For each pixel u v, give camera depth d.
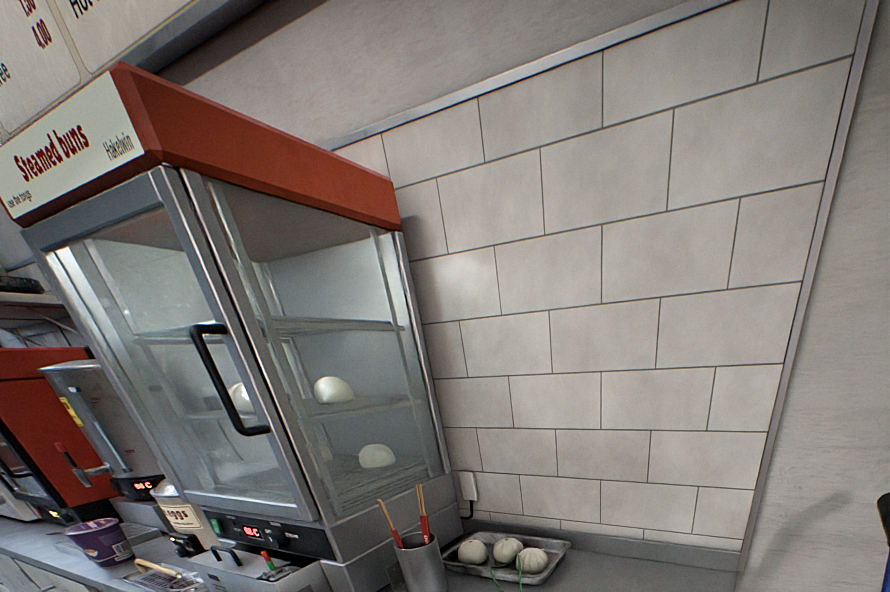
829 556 0.710
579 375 0.719
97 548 0.950
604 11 0.489
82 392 0.991
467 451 0.907
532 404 0.785
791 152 0.483
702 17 0.458
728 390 0.637
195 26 0.661
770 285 0.552
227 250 0.470
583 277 0.638
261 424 0.556
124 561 0.996
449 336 0.782
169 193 0.422
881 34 0.420
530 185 0.605
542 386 0.758
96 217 0.482
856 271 0.516
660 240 0.576
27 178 0.492
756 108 0.476
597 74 0.516
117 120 0.399
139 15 0.699
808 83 0.451
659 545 0.820
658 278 0.599
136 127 0.395
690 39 0.470
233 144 0.456
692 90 0.489
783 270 0.539
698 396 0.659
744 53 0.459
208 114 0.432
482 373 0.794
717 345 0.612
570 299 0.662
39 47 0.811
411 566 0.716
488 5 0.528
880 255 0.500
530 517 0.930
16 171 0.494
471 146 0.610
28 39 0.811
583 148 0.558
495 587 0.789
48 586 1.140
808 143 0.474
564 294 0.662
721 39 0.460
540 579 0.770
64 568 1.000
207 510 0.791
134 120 0.392
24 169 0.487
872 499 0.638
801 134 0.472
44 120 0.436
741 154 0.500
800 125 0.469
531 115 0.563
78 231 0.507
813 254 0.518
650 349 0.652
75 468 1.050
